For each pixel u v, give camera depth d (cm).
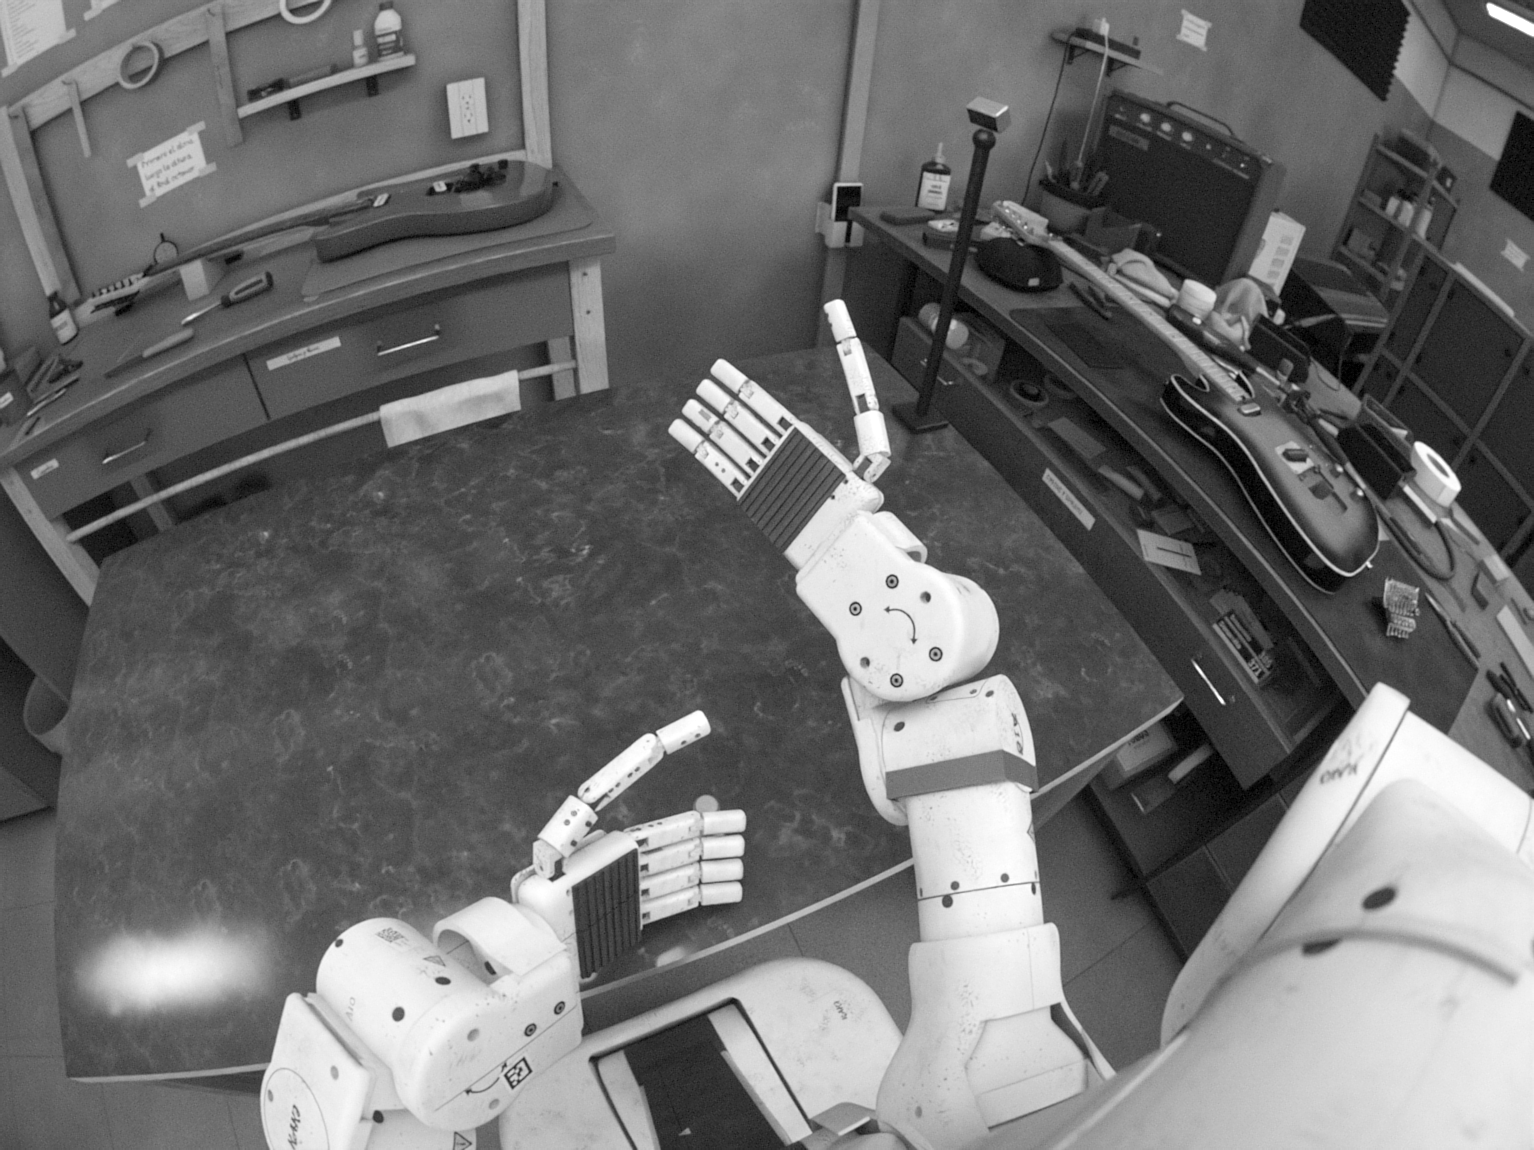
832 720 62.2
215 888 45.7
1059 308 111.4
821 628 68.8
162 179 77.8
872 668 40.2
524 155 112.3
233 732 56.0
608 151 120.5
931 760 39.6
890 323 186.6
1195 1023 9.0
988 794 37.1
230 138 78.0
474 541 73.9
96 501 109.3
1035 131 147.8
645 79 110.4
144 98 63.3
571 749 58.9
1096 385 94.1
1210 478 82.0
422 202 90.6
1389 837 9.0
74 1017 32.9
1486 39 99.8
